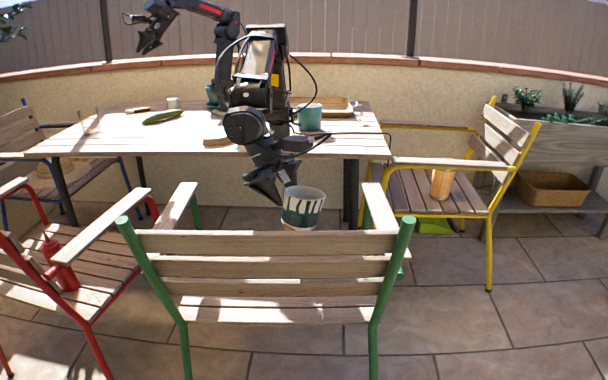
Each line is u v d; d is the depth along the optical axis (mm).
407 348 1249
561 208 1777
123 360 1156
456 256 1759
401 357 1211
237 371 1154
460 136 1927
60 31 4007
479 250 1800
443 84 1786
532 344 1216
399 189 1509
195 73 1807
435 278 1612
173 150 1142
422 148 1975
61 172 1244
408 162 1222
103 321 1323
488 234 1389
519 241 1862
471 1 3712
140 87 1850
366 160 2027
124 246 1122
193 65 1786
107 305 905
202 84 1838
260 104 719
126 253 1088
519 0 3643
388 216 901
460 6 3755
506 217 2095
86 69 1785
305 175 2090
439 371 1143
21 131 1611
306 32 4024
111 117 1547
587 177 2011
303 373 1154
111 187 2186
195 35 4067
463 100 1823
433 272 1652
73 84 1841
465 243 1860
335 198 2160
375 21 3920
